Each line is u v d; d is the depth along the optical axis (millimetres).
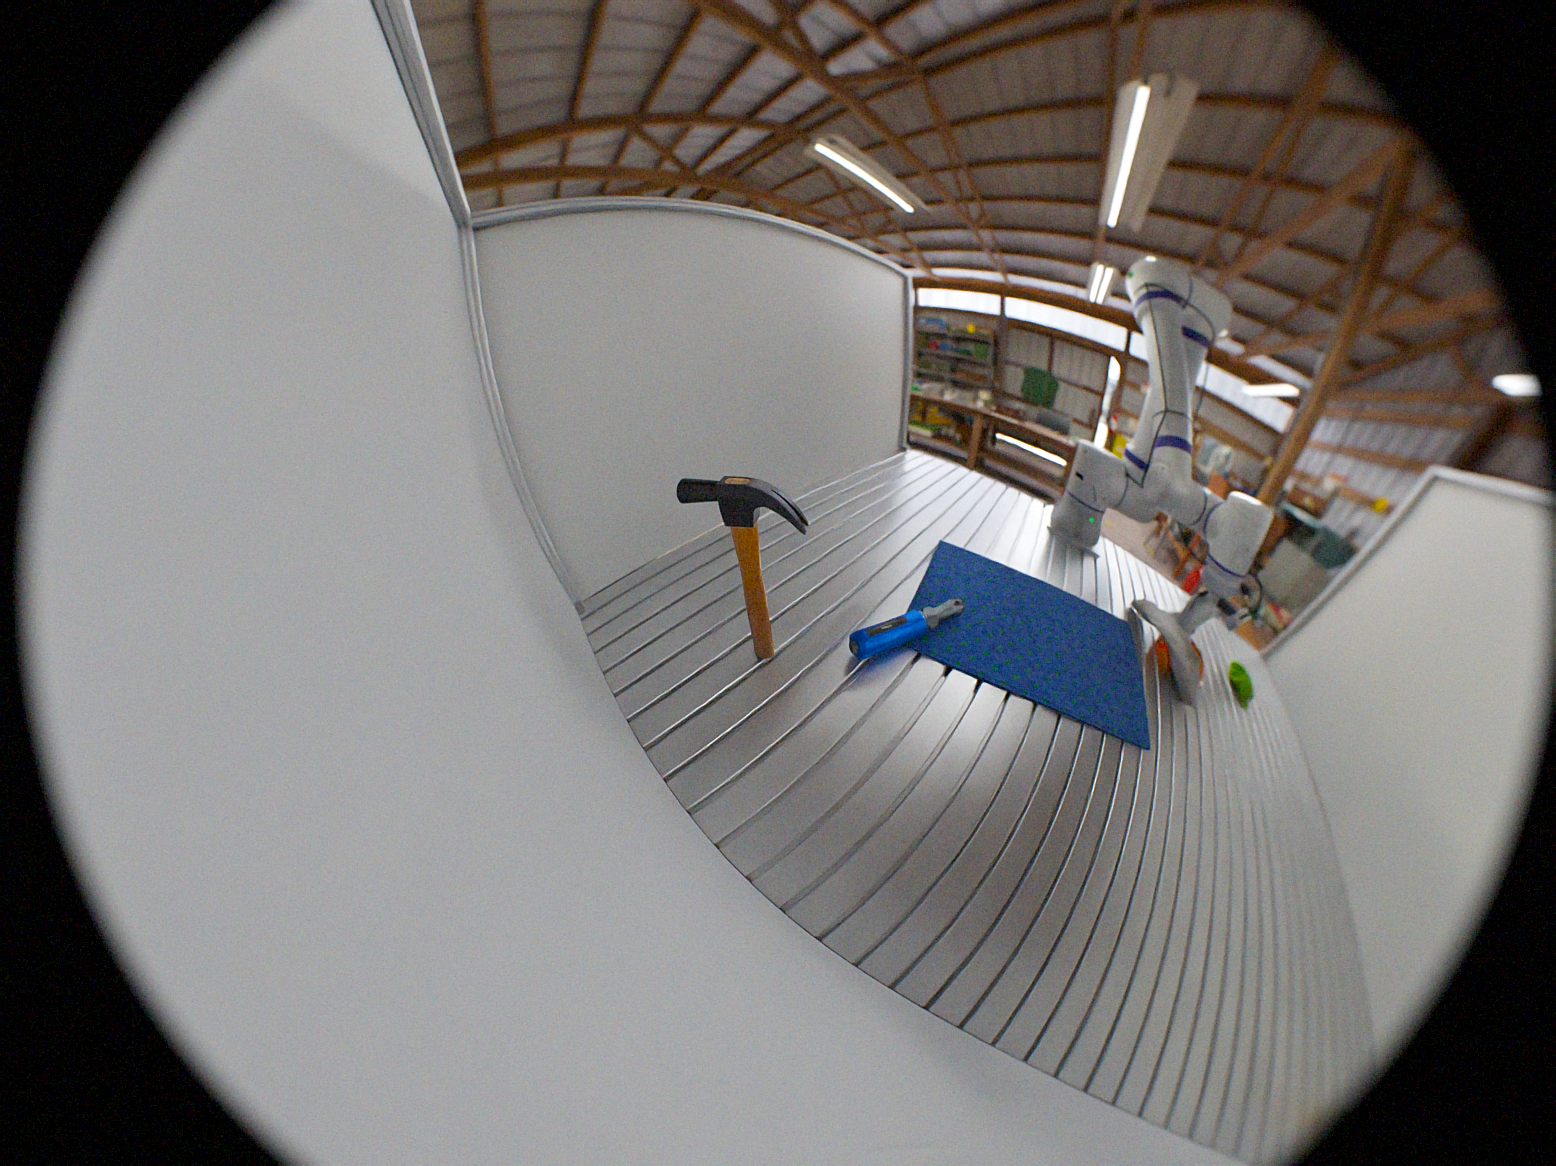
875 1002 67
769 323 543
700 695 410
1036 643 420
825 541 677
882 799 288
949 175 1039
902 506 791
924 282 3930
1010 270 2444
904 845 238
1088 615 445
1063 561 590
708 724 376
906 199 920
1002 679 382
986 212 1389
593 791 125
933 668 421
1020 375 4031
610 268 266
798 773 323
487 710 76
